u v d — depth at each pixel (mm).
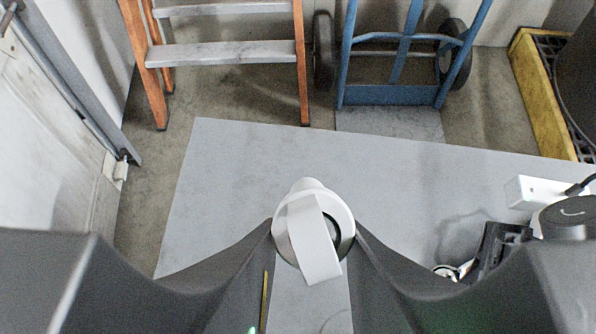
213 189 580
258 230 120
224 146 610
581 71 1078
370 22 1385
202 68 1431
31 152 778
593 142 1120
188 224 557
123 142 1124
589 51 1032
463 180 589
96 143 1060
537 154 1294
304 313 508
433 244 547
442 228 557
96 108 998
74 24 984
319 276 85
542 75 1254
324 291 520
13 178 715
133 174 1250
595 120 1075
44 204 824
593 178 318
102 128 1086
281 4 1100
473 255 540
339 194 578
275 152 606
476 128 1334
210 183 584
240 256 93
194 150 607
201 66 1436
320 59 1190
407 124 1330
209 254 539
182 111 1352
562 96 1187
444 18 1363
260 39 1451
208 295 62
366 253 99
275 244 118
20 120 738
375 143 614
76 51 1005
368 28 1412
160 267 530
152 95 1173
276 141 614
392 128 1322
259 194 577
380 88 1278
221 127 624
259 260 105
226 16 1341
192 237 549
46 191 833
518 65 1396
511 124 1344
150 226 1178
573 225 249
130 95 1382
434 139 1307
